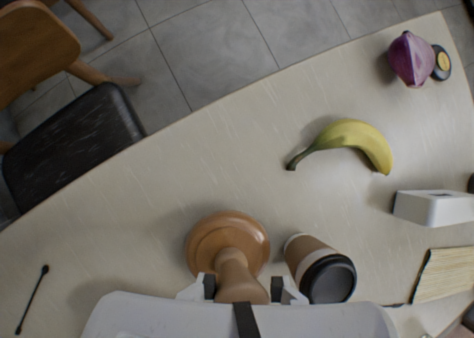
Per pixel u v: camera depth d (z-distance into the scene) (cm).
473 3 105.2
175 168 30.6
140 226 30.9
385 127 34.1
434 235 38.8
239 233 27.7
